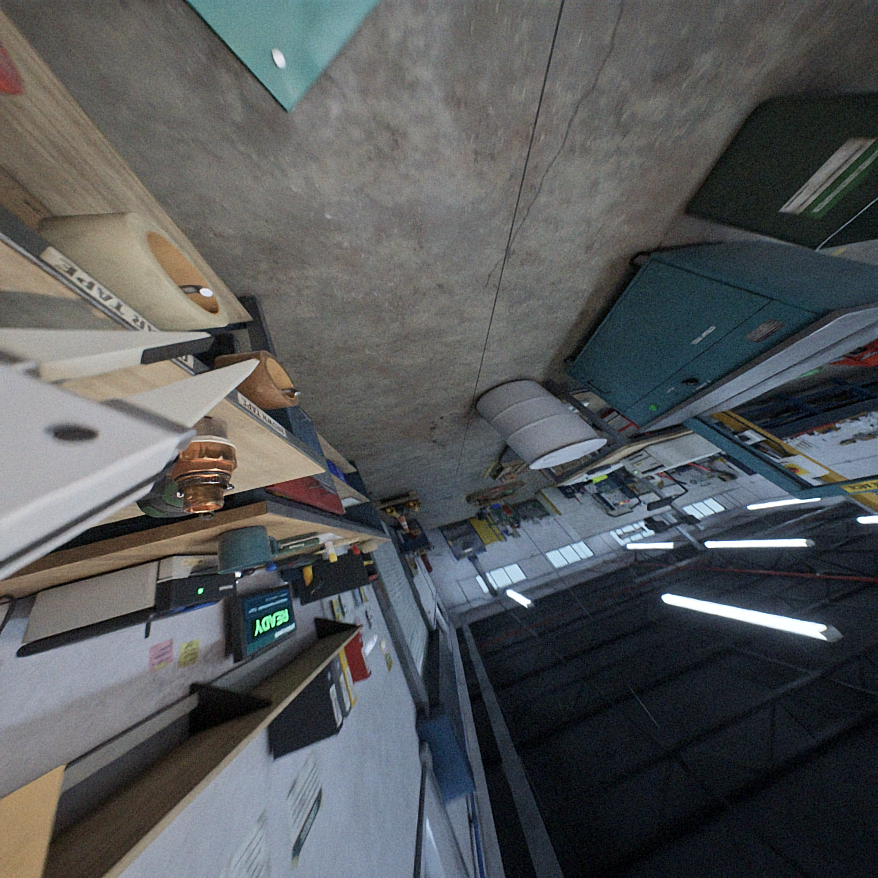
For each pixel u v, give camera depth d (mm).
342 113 580
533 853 2059
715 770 2679
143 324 192
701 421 1444
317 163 638
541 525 12166
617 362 1414
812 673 2975
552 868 1938
